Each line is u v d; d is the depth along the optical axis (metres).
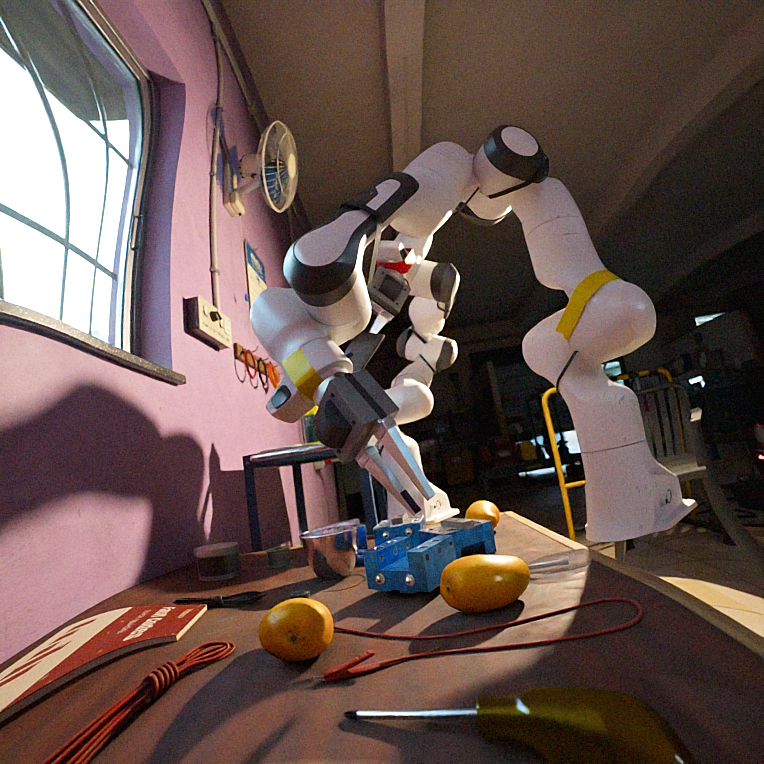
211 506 1.185
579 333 0.623
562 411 8.484
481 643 0.346
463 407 8.527
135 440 0.872
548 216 0.665
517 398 8.584
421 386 1.132
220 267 1.576
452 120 3.205
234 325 1.631
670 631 0.286
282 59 2.321
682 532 1.878
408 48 2.115
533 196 0.676
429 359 1.376
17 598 0.540
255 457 1.244
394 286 0.886
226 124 1.807
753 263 7.620
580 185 4.331
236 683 0.313
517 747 0.208
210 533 1.144
